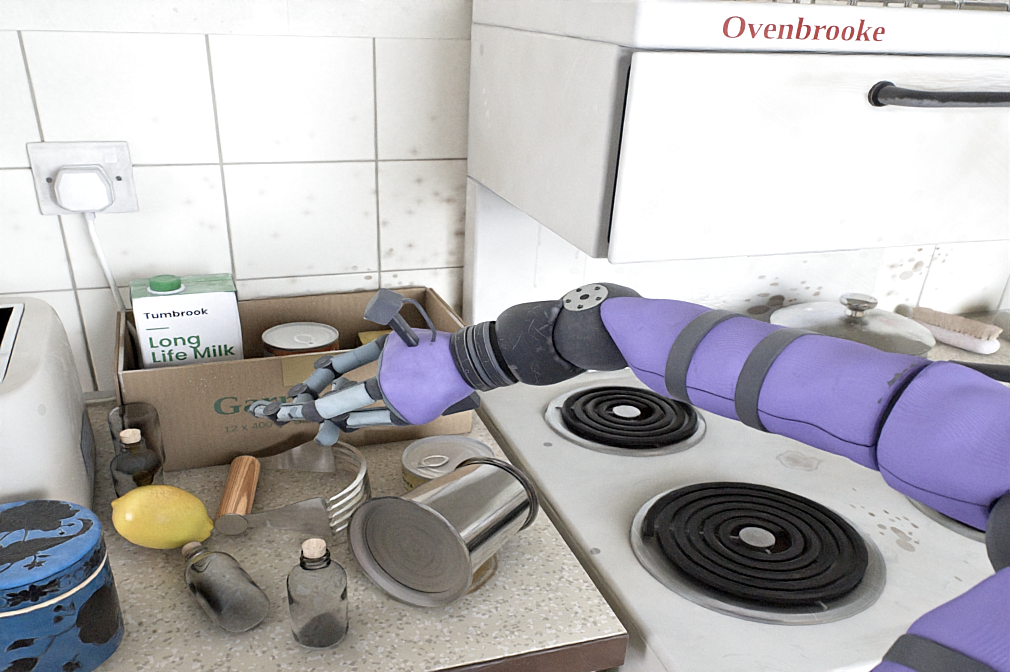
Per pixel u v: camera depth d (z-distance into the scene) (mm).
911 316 1289
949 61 646
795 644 649
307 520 726
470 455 814
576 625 643
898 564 746
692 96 597
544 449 913
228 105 858
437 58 896
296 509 719
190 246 917
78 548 550
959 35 637
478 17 857
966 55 678
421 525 636
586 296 593
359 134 911
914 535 788
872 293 1176
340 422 659
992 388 414
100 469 824
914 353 947
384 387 611
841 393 444
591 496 830
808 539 755
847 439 441
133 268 911
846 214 689
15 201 843
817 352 470
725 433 961
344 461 853
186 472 824
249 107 865
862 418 433
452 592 639
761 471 886
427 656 608
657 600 690
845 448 446
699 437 941
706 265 1069
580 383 1071
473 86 899
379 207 958
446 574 639
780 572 708
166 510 683
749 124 622
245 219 920
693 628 661
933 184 700
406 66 891
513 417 979
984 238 746
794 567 717
